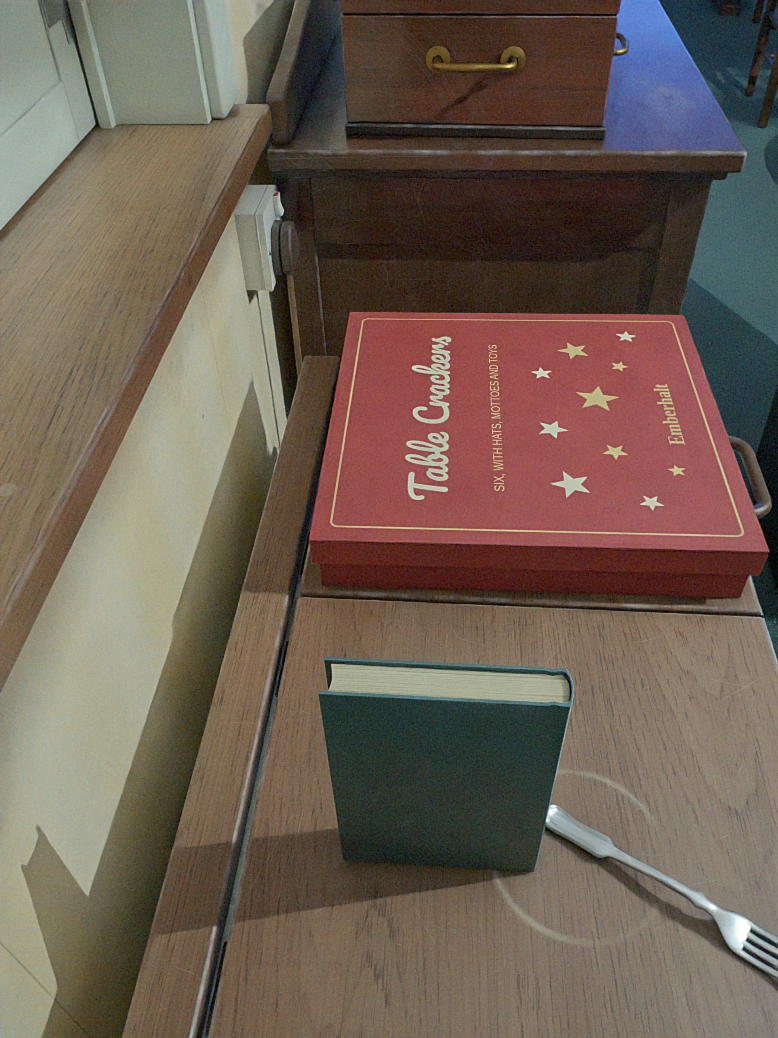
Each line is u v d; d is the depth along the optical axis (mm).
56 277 565
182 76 737
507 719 400
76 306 537
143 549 646
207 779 567
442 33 833
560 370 796
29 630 382
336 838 535
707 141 871
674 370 791
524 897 506
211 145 728
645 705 599
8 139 617
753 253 2599
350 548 648
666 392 766
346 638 649
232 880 531
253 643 648
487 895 507
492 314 872
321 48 1065
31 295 549
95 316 528
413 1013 463
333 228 969
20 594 373
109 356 495
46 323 523
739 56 3989
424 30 833
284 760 576
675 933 489
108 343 505
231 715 602
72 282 560
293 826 542
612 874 514
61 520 409
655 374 787
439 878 515
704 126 901
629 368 795
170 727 724
